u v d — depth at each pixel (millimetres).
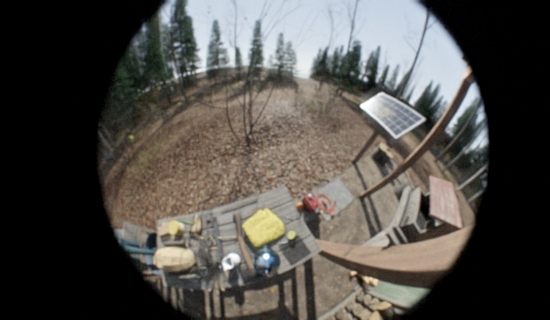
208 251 254
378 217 1093
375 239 246
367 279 363
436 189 106
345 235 954
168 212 703
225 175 1541
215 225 364
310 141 2645
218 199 1161
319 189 1439
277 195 568
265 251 266
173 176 1292
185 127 2411
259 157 2015
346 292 365
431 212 74
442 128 256
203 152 1886
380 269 89
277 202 536
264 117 2897
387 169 1892
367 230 968
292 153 2152
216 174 1534
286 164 1862
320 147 2345
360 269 152
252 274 224
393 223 172
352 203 1296
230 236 352
